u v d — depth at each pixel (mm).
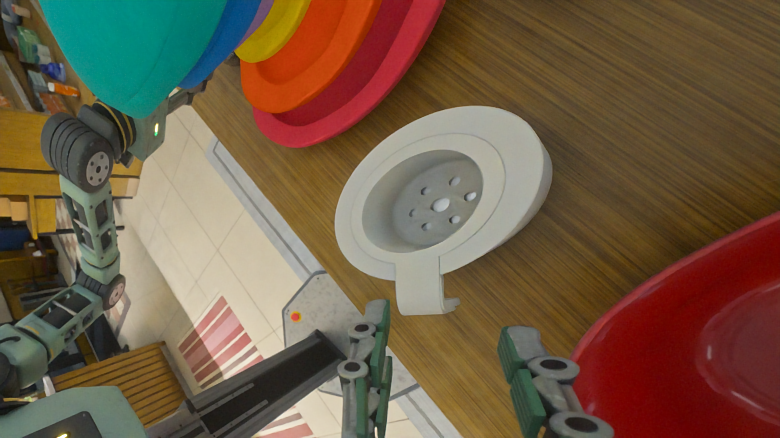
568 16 230
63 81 1620
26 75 2077
